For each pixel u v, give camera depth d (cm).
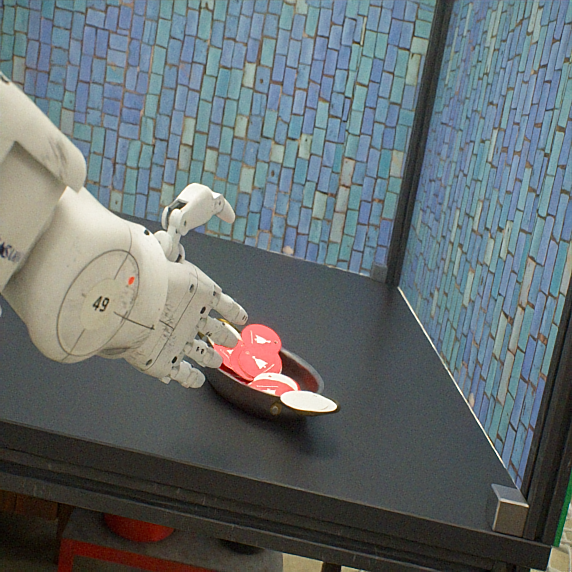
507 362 85.0
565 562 248.7
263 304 114.1
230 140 145.6
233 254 138.9
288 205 148.3
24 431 63.6
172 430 69.2
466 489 73.5
